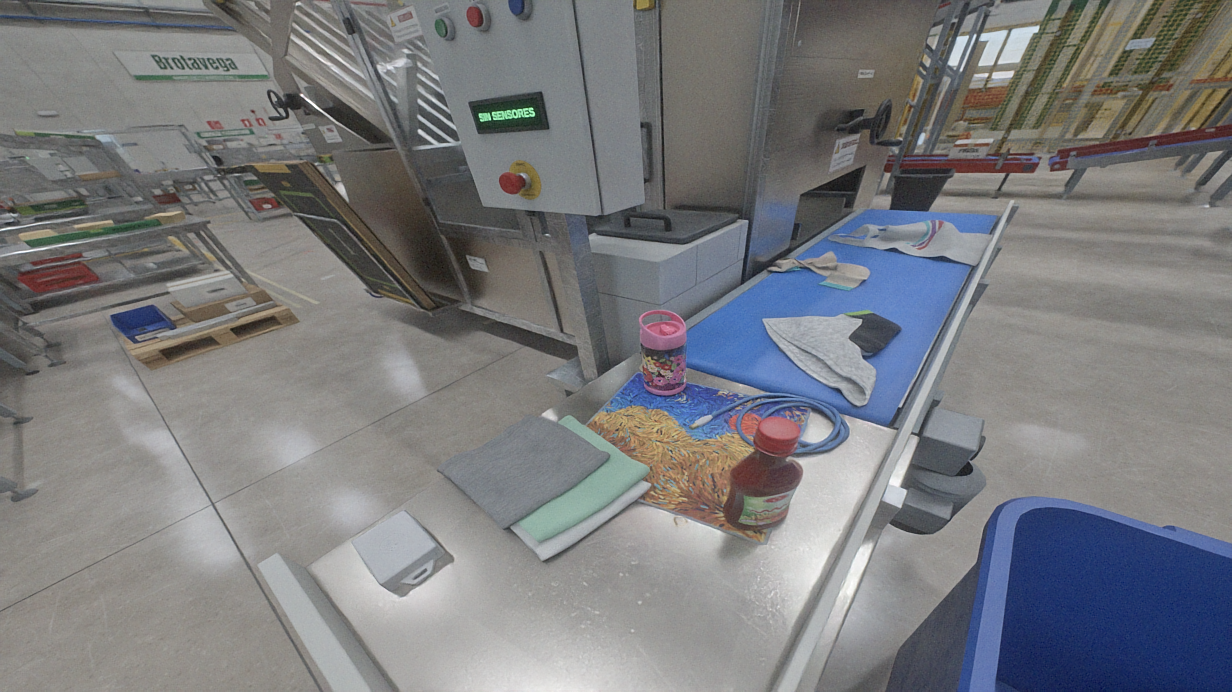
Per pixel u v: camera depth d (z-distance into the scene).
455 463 0.576
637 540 0.464
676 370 0.647
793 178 1.088
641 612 0.397
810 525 0.463
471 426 1.713
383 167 1.879
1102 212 3.555
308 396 2.013
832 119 1.119
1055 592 0.657
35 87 9.324
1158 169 4.812
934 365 0.618
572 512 0.474
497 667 0.367
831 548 0.438
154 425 1.903
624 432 0.620
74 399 2.170
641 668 0.357
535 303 1.889
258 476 1.555
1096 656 0.679
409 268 2.444
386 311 2.893
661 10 0.850
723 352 0.794
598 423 0.642
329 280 3.632
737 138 0.922
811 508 0.482
